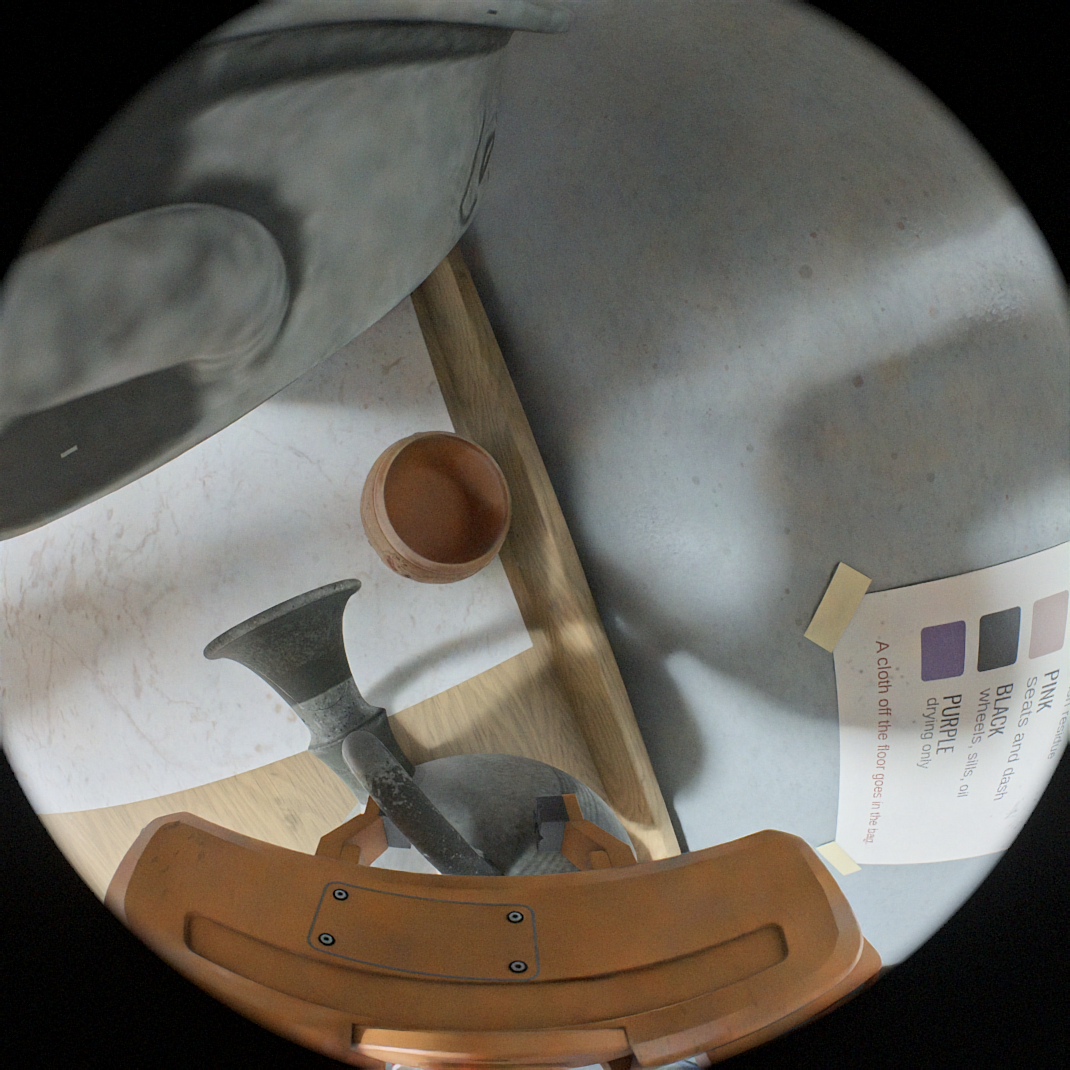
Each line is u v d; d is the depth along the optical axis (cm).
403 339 30.2
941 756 11.1
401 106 5.6
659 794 26.9
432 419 30.0
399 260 9.8
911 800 12.2
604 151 18.5
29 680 9.0
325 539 24.2
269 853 7.2
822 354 14.4
